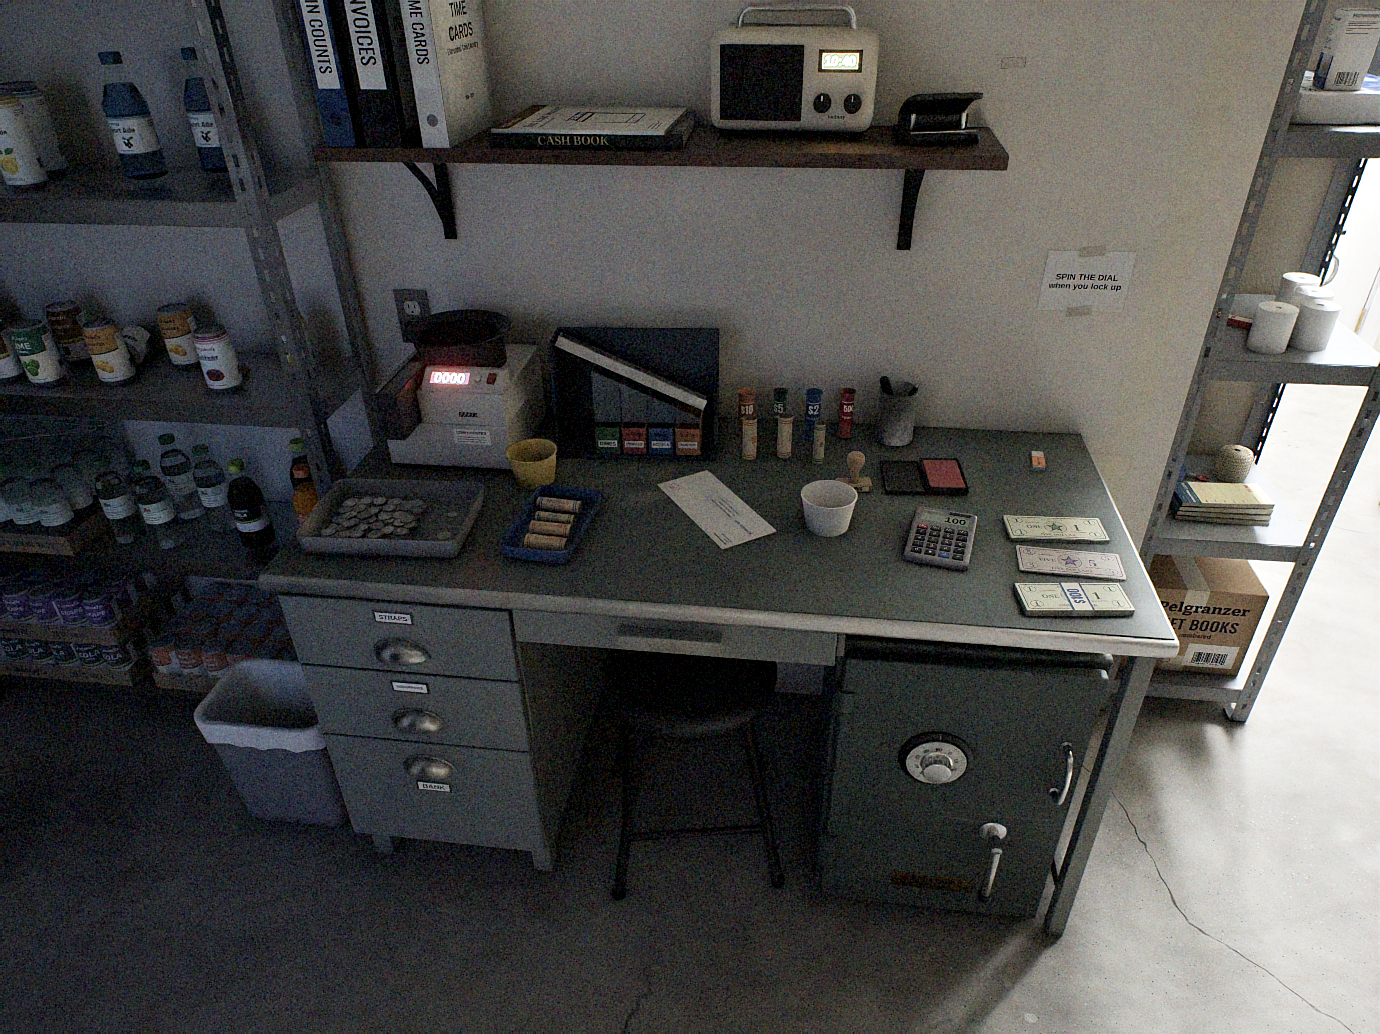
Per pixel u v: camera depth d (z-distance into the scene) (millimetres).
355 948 1763
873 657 1491
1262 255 2034
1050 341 1755
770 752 2162
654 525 1581
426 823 1803
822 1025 1626
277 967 1734
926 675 1485
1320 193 1952
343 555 1520
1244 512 2011
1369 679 2334
